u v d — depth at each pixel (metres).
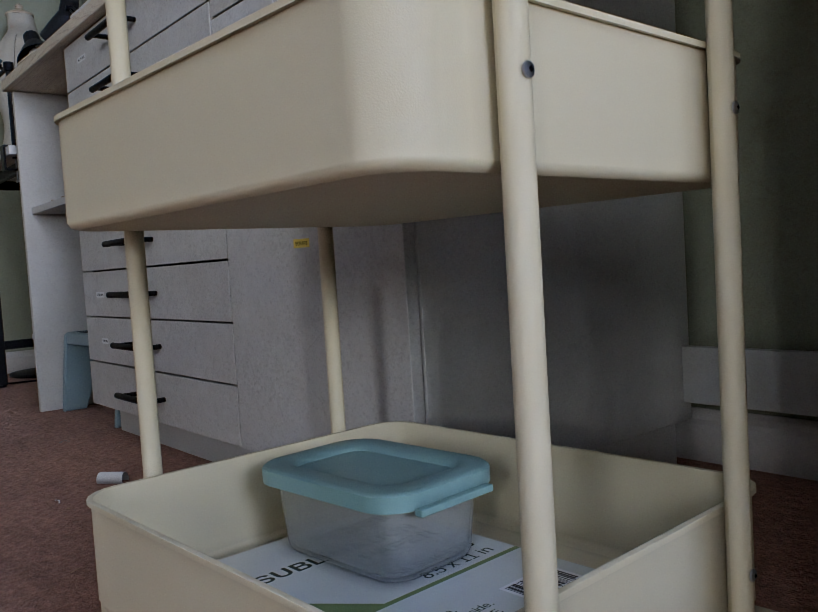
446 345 0.945
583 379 1.109
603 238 1.136
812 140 1.125
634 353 1.185
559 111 0.394
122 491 0.645
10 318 3.211
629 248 1.176
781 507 1.042
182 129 0.448
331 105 0.347
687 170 0.479
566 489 0.681
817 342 1.143
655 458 1.221
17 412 2.203
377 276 0.949
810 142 1.127
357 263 0.978
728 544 0.501
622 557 0.429
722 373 0.494
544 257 1.056
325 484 0.605
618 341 1.160
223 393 1.295
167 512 0.672
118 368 1.669
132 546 0.552
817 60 1.111
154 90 0.470
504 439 0.729
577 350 1.101
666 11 1.234
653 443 1.217
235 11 1.160
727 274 0.486
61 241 2.213
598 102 0.416
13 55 2.901
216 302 1.287
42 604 0.873
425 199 0.502
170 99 0.456
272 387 1.168
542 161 0.385
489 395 0.992
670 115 0.465
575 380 1.098
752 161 1.194
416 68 0.332
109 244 1.524
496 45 0.351
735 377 0.489
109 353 1.704
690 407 1.283
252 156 0.397
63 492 1.334
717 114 0.482
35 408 2.254
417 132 0.333
